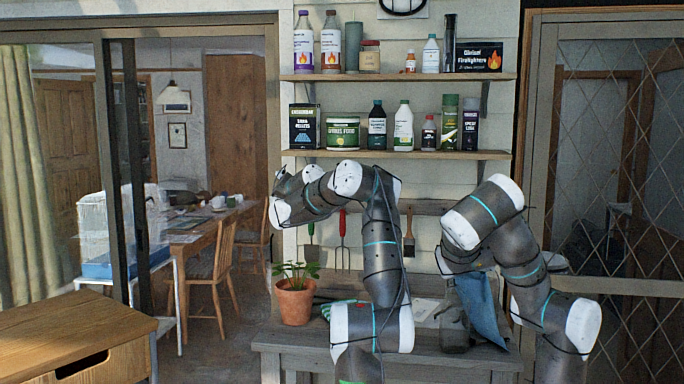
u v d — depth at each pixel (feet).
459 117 6.786
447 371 5.503
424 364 5.402
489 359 5.314
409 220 6.896
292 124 6.689
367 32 6.757
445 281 7.086
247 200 7.677
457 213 3.619
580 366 4.102
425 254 7.186
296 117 6.657
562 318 4.046
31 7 7.438
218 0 6.978
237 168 21.038
